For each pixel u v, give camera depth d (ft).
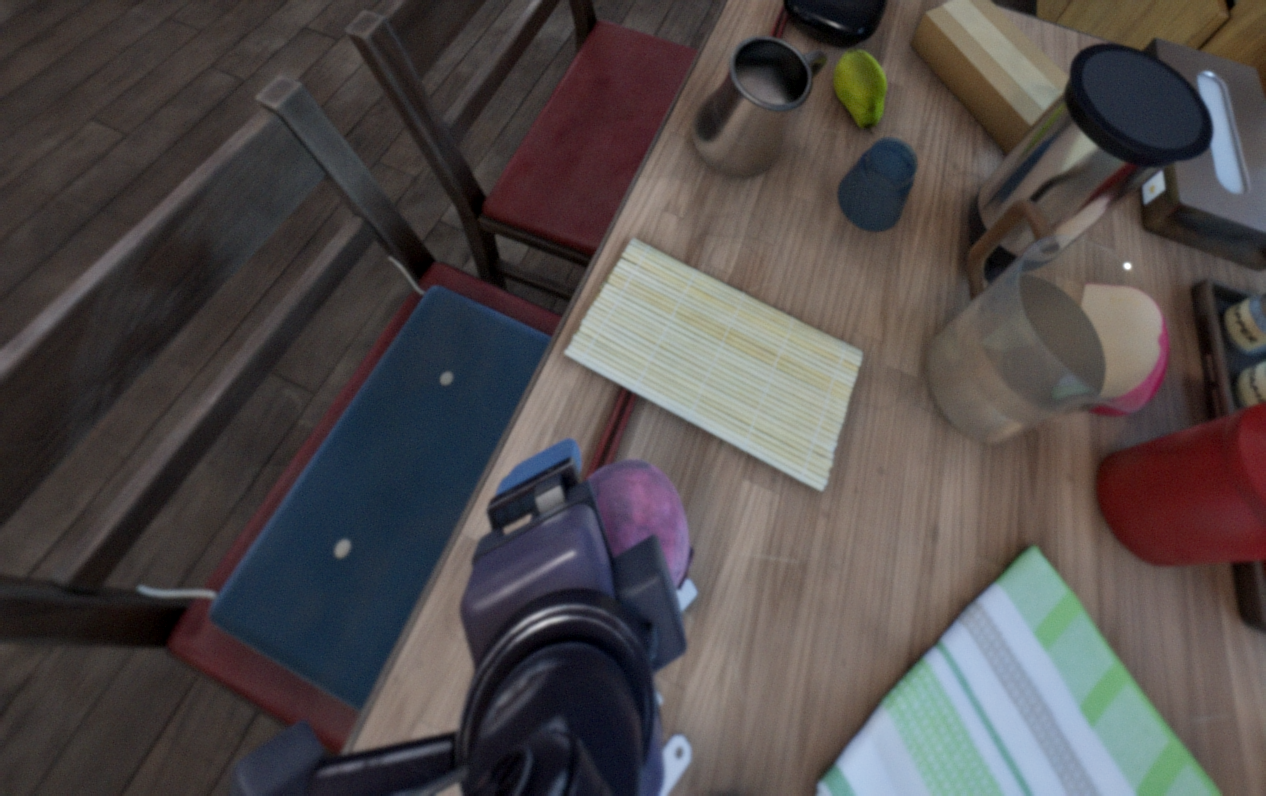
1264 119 2.536
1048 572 1.637
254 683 1.948
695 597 1.575
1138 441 1.919
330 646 1.955
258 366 2.153
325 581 2.048
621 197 3.121
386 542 2.126
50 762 2.695
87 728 2.766
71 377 1.615
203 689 2.877
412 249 2.733
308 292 2.281
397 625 2.001
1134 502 1.669
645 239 2.153
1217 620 1.662
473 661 0.803
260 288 3.984
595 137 3.322
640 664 0.794
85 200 4.211
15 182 4.235
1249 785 1.472
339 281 2.412
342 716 1.925
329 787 0.742
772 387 1.874
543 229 2.981
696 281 2.049
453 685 1.432
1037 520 1.760
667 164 2.348
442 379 2.448
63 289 3.856
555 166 3.189
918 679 1.488
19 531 3.144
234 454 3.435
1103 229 2.378
